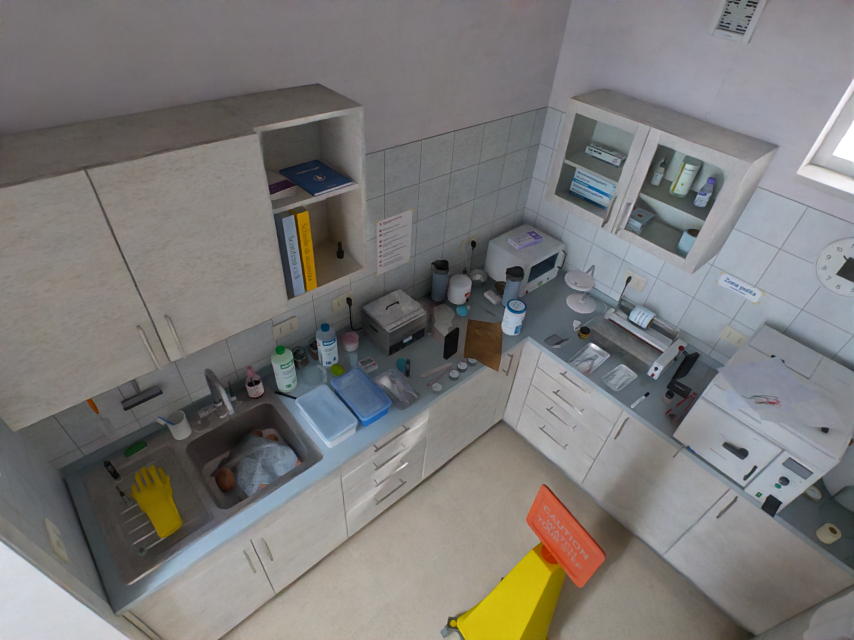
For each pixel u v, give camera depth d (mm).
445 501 2691
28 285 1043
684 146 1792
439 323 2470
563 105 2421
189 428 1858
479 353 2332
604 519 2680
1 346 1072
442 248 2534
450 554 2473
